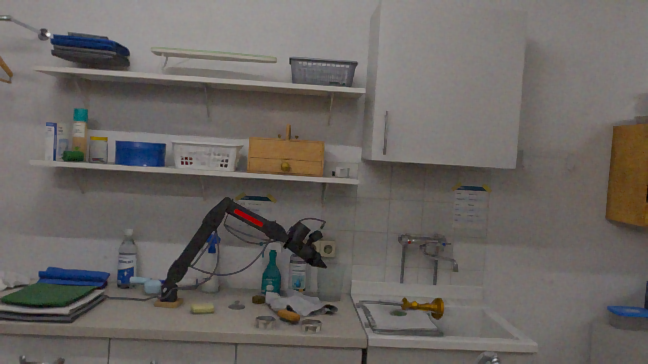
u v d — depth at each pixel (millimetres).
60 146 2317
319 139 2539
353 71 2323
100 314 2048
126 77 2254
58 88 2457
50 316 1932
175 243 2525
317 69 2479
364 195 2565
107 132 2480
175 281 2190
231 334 1946
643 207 2367
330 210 2560
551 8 2571
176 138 2500
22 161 2465
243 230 2540
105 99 2472
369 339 1988
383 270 2590
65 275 2315
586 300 2657
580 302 2656
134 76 2221
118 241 2509
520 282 2633
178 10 2470
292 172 2303
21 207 2475
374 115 2246
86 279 2334
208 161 2298
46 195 2479
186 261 2206
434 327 2104
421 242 2508
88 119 2472
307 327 1991
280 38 2504
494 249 2616
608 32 2593
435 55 2248
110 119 2478
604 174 2629
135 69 2473
